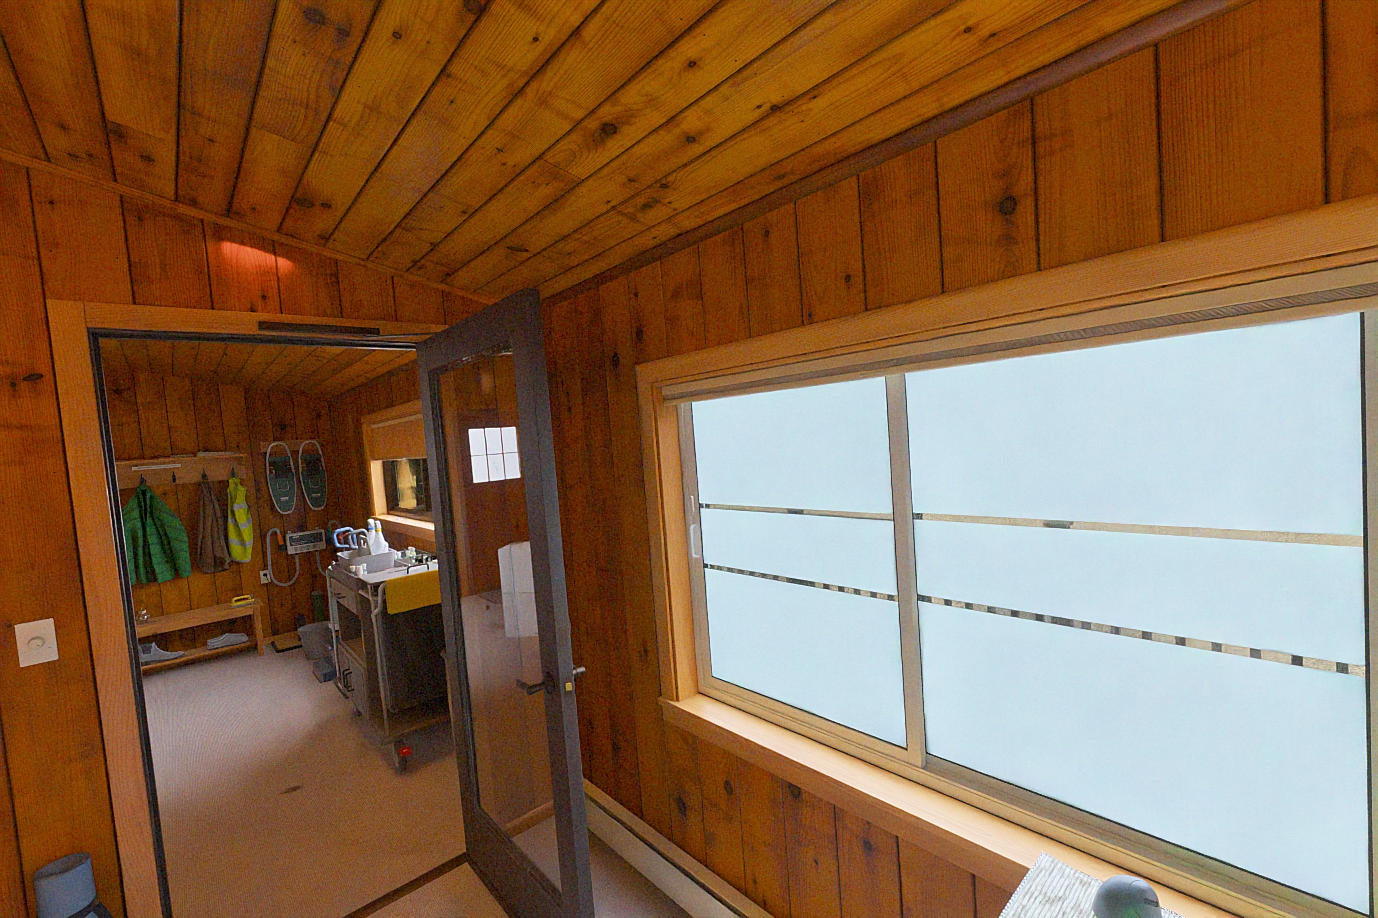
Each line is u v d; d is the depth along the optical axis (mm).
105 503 1647
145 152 1500
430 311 2256
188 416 4993
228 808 2806
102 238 1662
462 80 1154
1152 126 931
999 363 1264
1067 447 1183
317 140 1400
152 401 4843
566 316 2296
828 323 1391
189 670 4798
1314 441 928
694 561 2010
